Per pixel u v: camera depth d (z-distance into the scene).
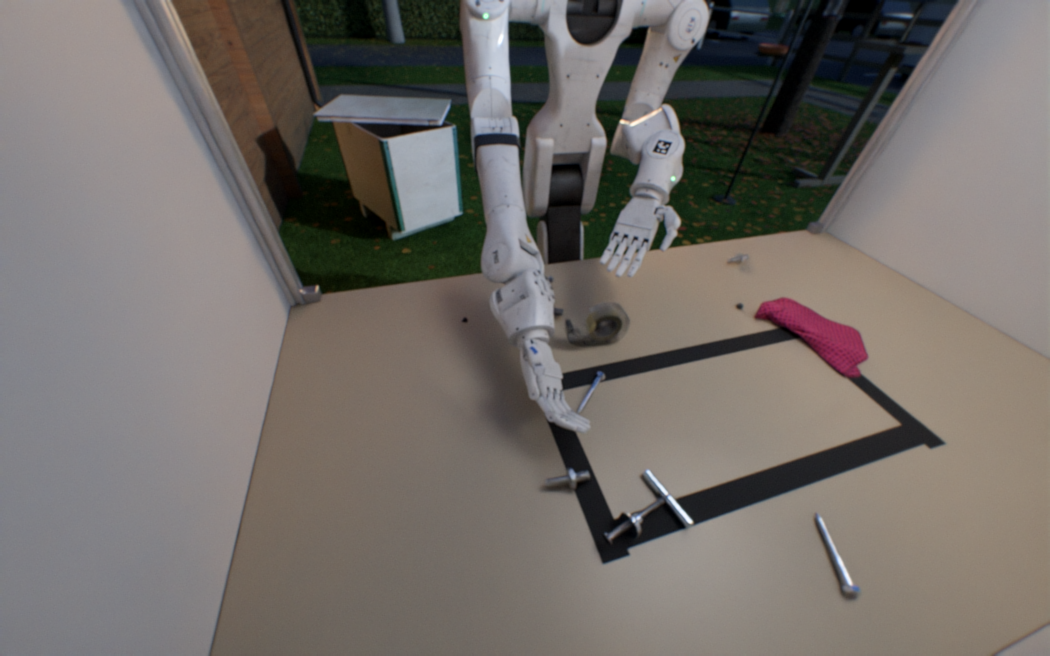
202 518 0.412
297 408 0.607
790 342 0.772
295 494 0.508
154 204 0.425
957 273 0.878
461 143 3.794
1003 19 0.750
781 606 0.438
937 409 0.661
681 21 0.823
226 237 0.573
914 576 0.467
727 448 0.587
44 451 0.265
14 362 0.256
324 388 0.638
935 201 0.893
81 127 0.345
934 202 0.895
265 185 2.300
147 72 0.454
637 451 0.576
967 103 0.816
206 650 0.384
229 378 0.513
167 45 0.486
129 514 0.323
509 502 0.512
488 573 0.450
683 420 0.621
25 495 0.249
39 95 0.309
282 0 3.622
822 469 0.567
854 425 0.628
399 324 0.762
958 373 0.727
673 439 0.594
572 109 0.924
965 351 0.774
